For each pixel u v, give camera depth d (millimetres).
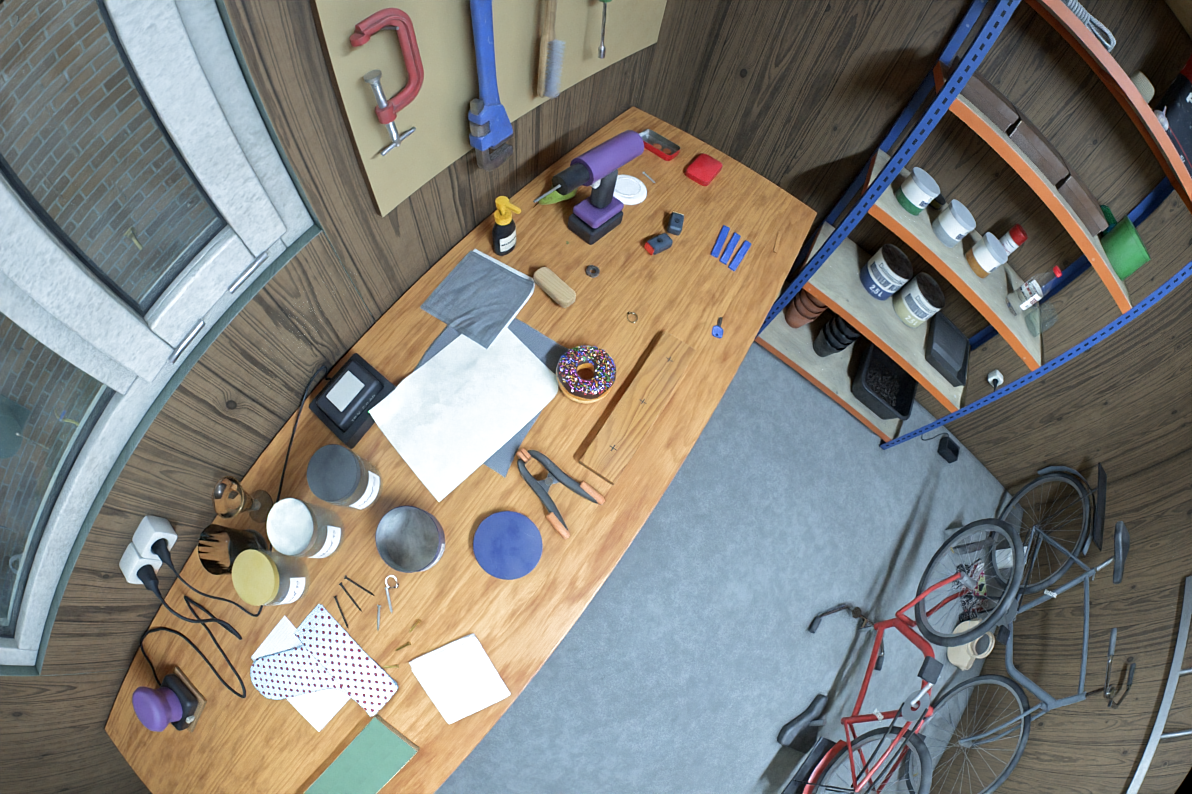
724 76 1334
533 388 766
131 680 417
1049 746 586
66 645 261
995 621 786
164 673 454
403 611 602
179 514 513
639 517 701
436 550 645
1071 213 566
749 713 1289
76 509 306
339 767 457
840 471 1702
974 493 1726
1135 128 333
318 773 455
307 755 466
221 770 400
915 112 973
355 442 685
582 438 743
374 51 391
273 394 629
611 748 1213
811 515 1616
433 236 791
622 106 1090
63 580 276
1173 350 529
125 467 374
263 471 652
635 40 854
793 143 1389
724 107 1446
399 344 773
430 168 634
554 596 640
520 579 645
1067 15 233
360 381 683
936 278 1368
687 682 1332
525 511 687
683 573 1492
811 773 1006
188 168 312
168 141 268
